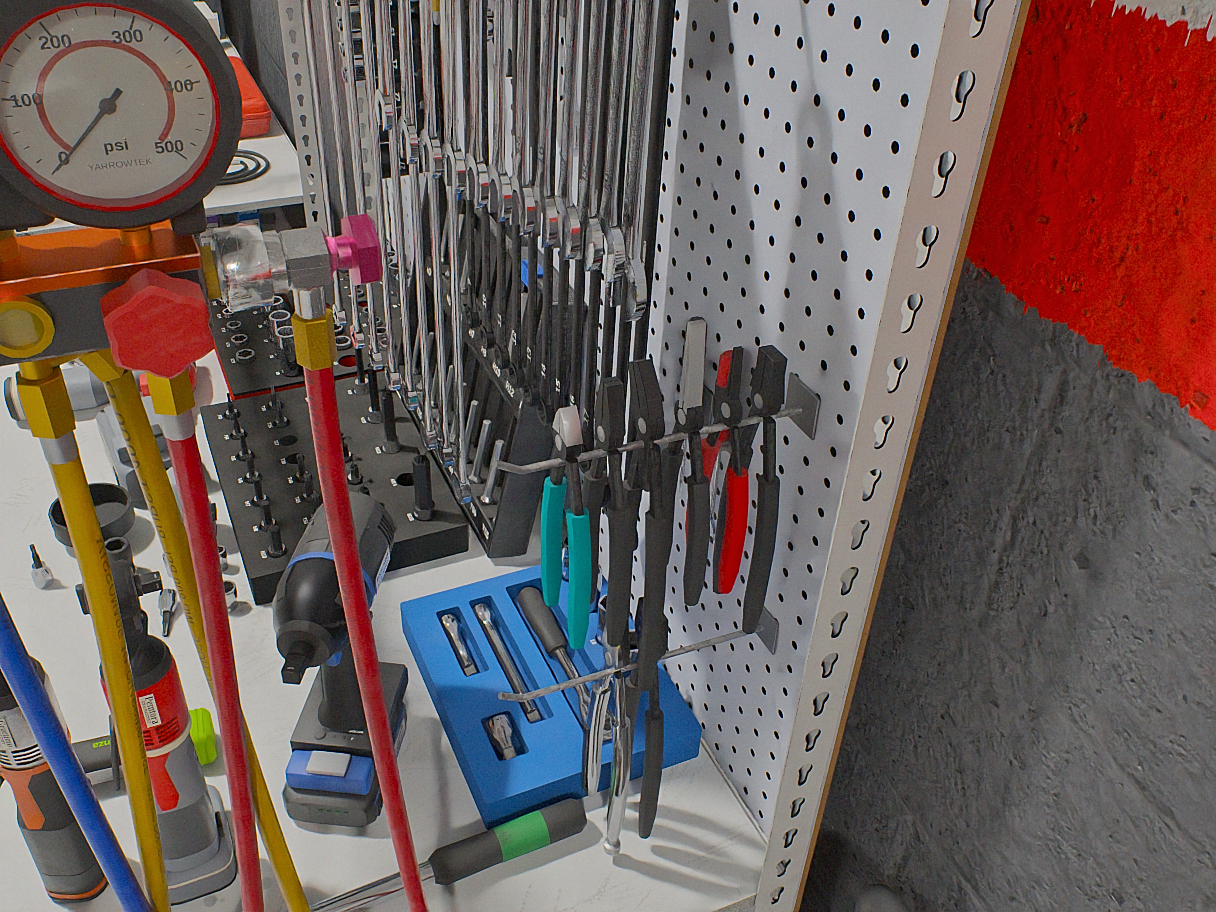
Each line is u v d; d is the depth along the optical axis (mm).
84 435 1353
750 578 789
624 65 660
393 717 968
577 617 722
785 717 874
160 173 381
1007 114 620
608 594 732
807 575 794
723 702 976
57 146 363
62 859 837
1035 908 752
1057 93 586
